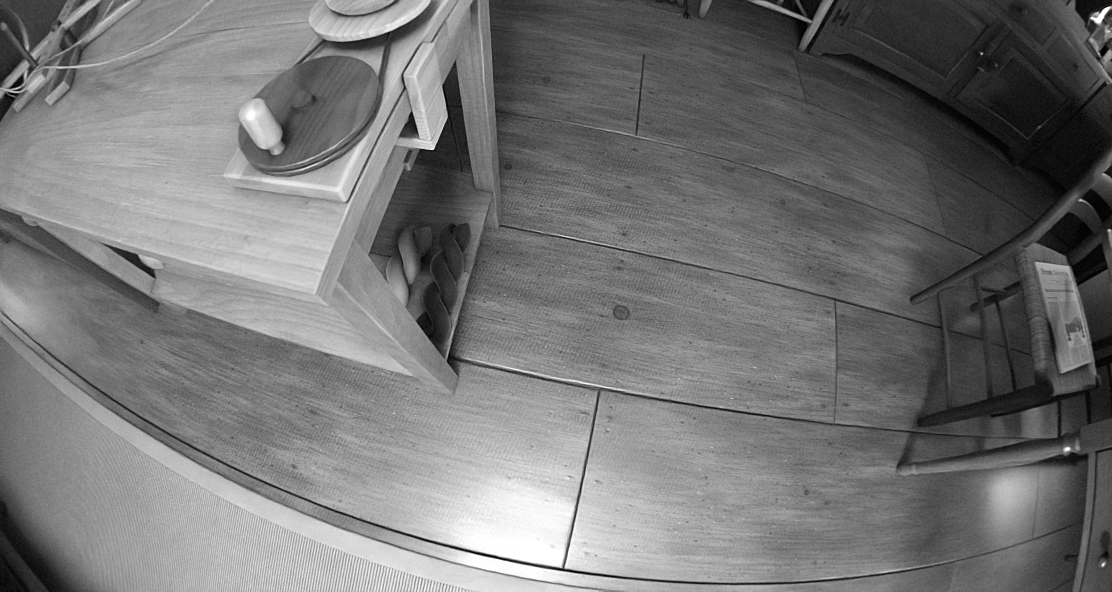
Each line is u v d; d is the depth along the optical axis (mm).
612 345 970
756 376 951
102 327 921
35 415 781
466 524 823
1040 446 420
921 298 987
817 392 938
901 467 836
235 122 282
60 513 683
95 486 743
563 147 1162
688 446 892
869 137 1272
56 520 670
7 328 872
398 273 787
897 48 1209
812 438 897
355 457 860
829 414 918
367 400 907
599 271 1033
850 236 1106
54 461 741
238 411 876
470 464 868
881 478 853
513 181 1116
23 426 756
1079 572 206
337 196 246
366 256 372
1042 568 653
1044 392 482
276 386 904
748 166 1179
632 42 1353
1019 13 723
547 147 1160
